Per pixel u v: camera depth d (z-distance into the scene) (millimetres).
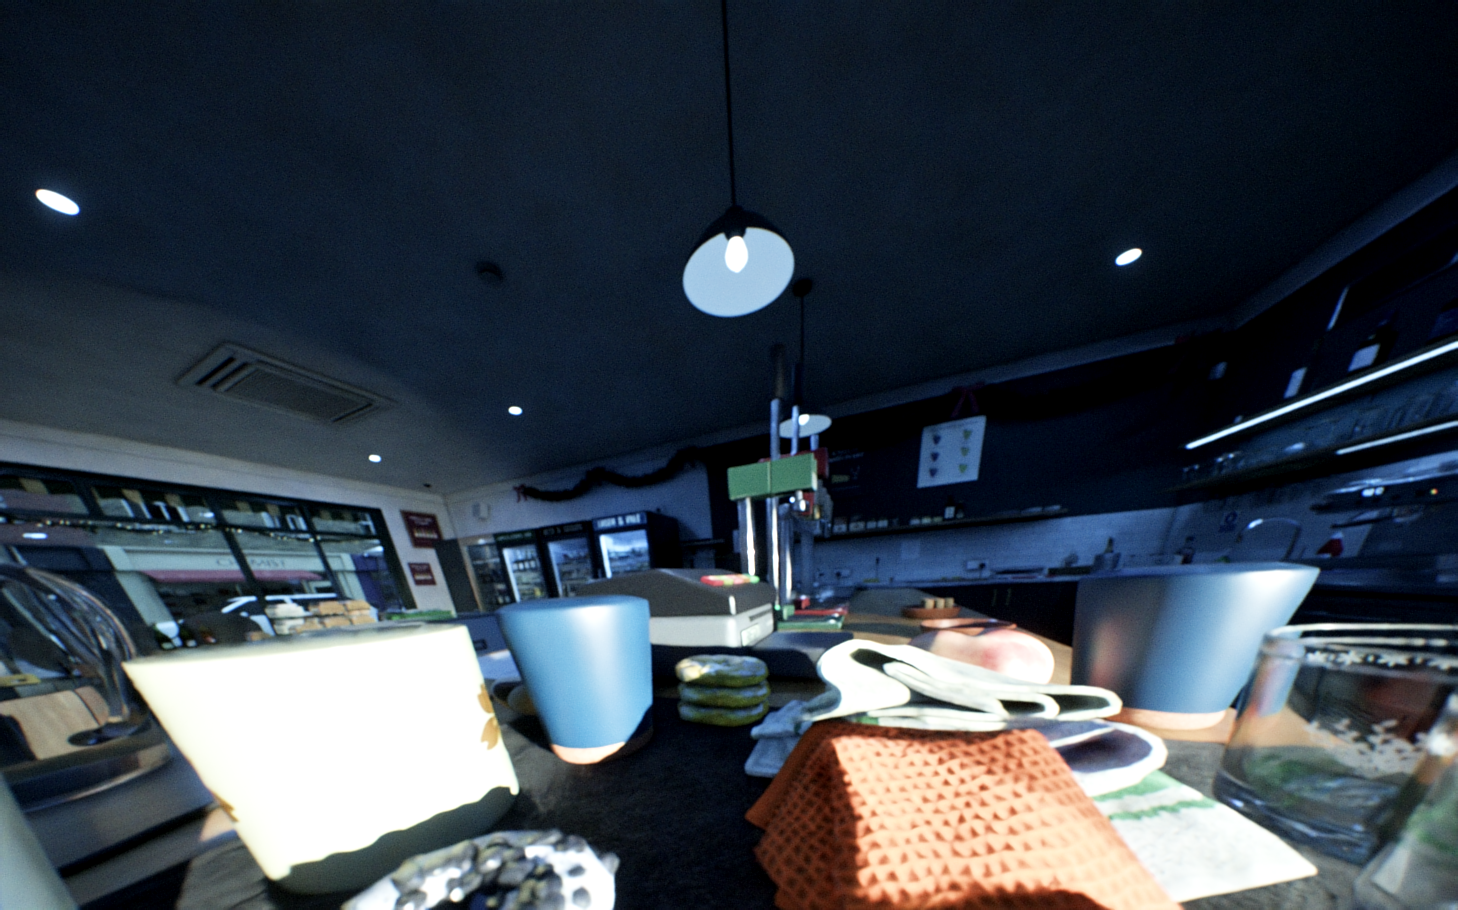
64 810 217
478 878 111
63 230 1367
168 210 1321
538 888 103
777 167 1302
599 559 3924
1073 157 1328
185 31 915
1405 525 1200
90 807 219
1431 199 1495
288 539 4012
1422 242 1515
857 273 1787
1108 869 99
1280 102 1201
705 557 4094
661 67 1031
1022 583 2680
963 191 1425
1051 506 2916
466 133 1152
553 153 1219
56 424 2725
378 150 1182
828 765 149
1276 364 2056
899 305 2023
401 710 136
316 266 1575
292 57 970
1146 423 2576
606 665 201
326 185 1272
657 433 3558
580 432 3427
